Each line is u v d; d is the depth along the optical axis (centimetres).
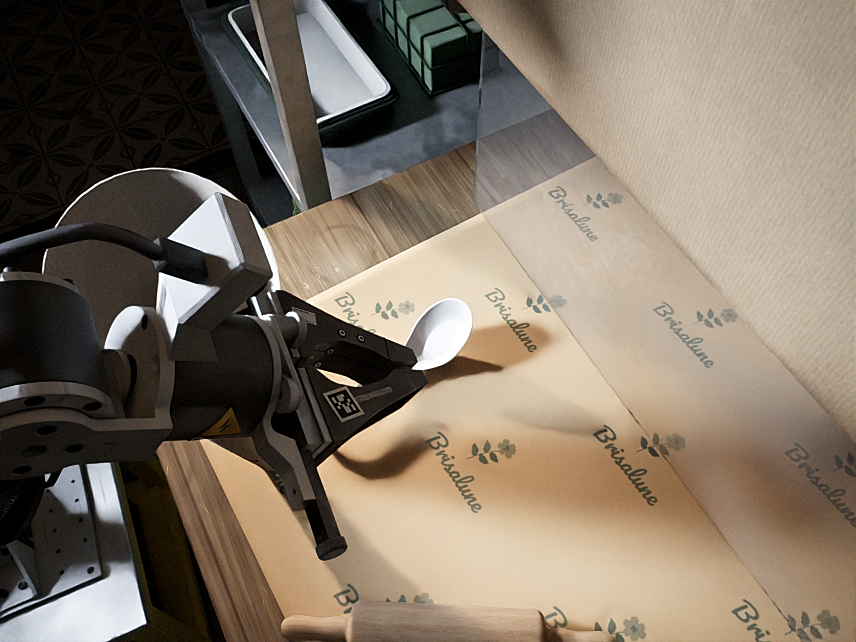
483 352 68.5
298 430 33.6
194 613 129.9
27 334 26.0
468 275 72.9
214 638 140.5
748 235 34.2
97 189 41.4
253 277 26.0
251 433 33.4
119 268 44.9
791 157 30.1
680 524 60.1
